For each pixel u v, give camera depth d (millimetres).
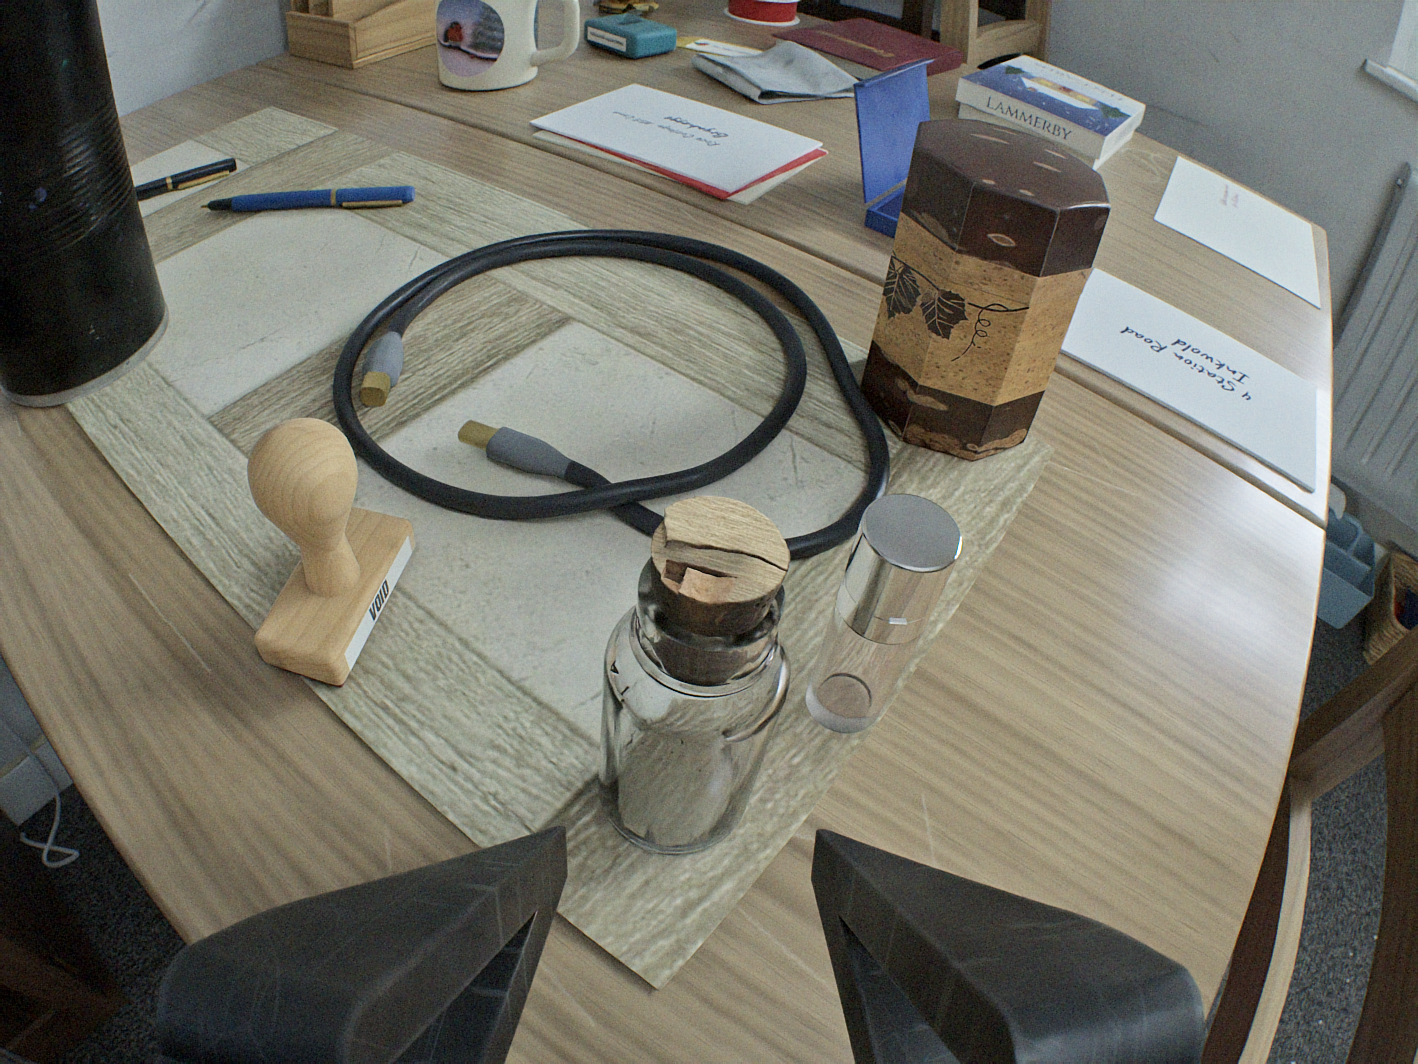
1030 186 266
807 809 235
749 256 449
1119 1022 55
